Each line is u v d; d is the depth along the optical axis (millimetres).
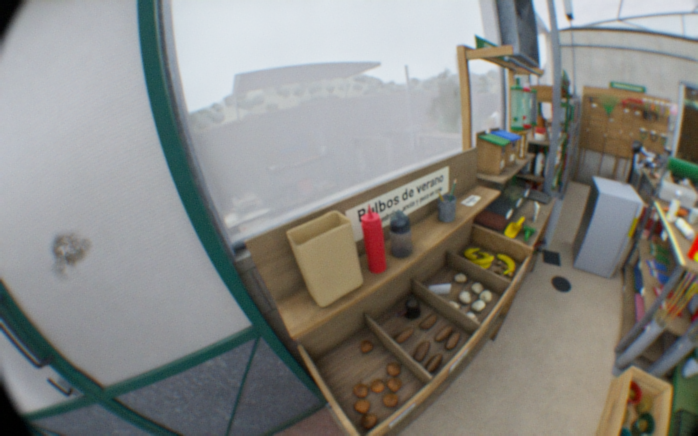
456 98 1135
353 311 744
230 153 583
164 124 341
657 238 1057
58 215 210
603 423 402
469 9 1000
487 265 965
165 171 384
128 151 313
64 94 161
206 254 495
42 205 172
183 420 509
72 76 162
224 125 547
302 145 716
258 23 489
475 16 1053
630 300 899
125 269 355
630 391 411
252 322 610
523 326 1261
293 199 755
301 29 571
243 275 616
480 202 863
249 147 613
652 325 463
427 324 752
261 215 700
